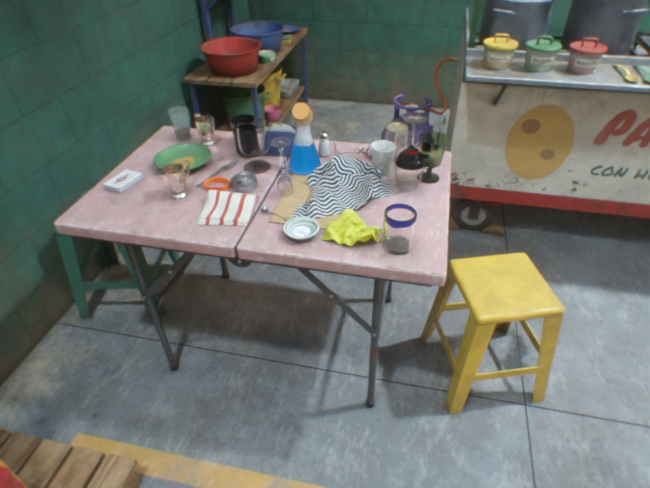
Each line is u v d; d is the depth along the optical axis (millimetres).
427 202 1376
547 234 2411
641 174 1995
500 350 1839
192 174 1515
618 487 1432
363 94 3739
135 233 1278
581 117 1901
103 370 1785
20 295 1772
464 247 2336
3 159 1628
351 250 1207
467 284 1490
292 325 1951
